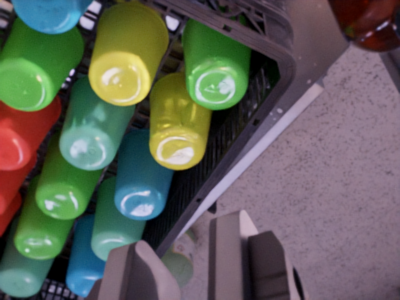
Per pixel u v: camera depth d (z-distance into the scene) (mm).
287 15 467
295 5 490
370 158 1787
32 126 503
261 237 96
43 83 440
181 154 486
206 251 2139
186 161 490
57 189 521
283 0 487
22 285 627
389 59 775
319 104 1649
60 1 391
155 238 599
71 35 492
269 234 96
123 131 519
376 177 1843
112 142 486
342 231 2032
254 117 451
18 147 486
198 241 2100
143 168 535
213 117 568
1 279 620
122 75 432
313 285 2263
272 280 88
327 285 2259
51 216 547
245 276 88
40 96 447
